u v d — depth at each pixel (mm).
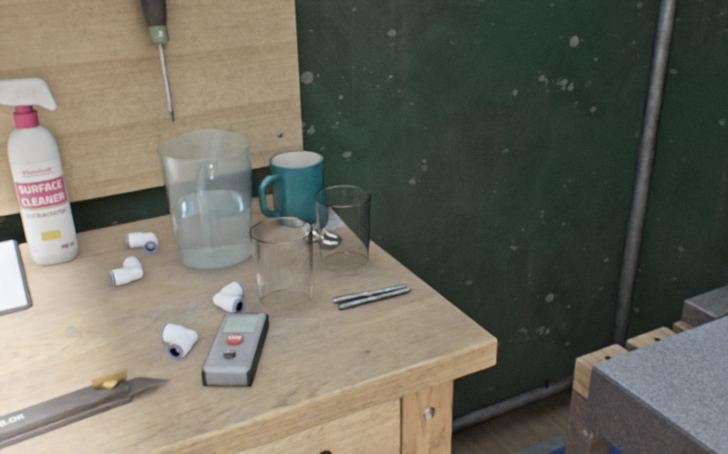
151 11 1030
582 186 1781
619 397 813
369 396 784
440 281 1684
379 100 1443
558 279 1862
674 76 1712
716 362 844
